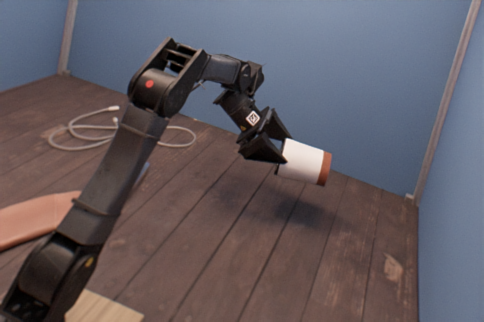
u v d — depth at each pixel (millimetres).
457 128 996
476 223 656
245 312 816
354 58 1285
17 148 1117
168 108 736
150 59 771
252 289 862
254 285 872
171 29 1432
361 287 932
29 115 1262
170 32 1434
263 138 982
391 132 1279
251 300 840
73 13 1512
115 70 1502
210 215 1026
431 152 1239
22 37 1367
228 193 1117
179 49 832
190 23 1412
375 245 1063
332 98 1315
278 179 1224
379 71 1270
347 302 888
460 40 1186
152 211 998
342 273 954
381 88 1273
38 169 1057
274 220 1060
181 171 1160
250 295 849
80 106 1364
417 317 903
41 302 670
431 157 1237
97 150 1169
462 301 643
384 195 1275
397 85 1261
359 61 1282
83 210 682
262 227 1028
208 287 845
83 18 1513
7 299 662
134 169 708
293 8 1317
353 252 1022
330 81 1311
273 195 1151
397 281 973
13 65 1367
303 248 995
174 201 1044
